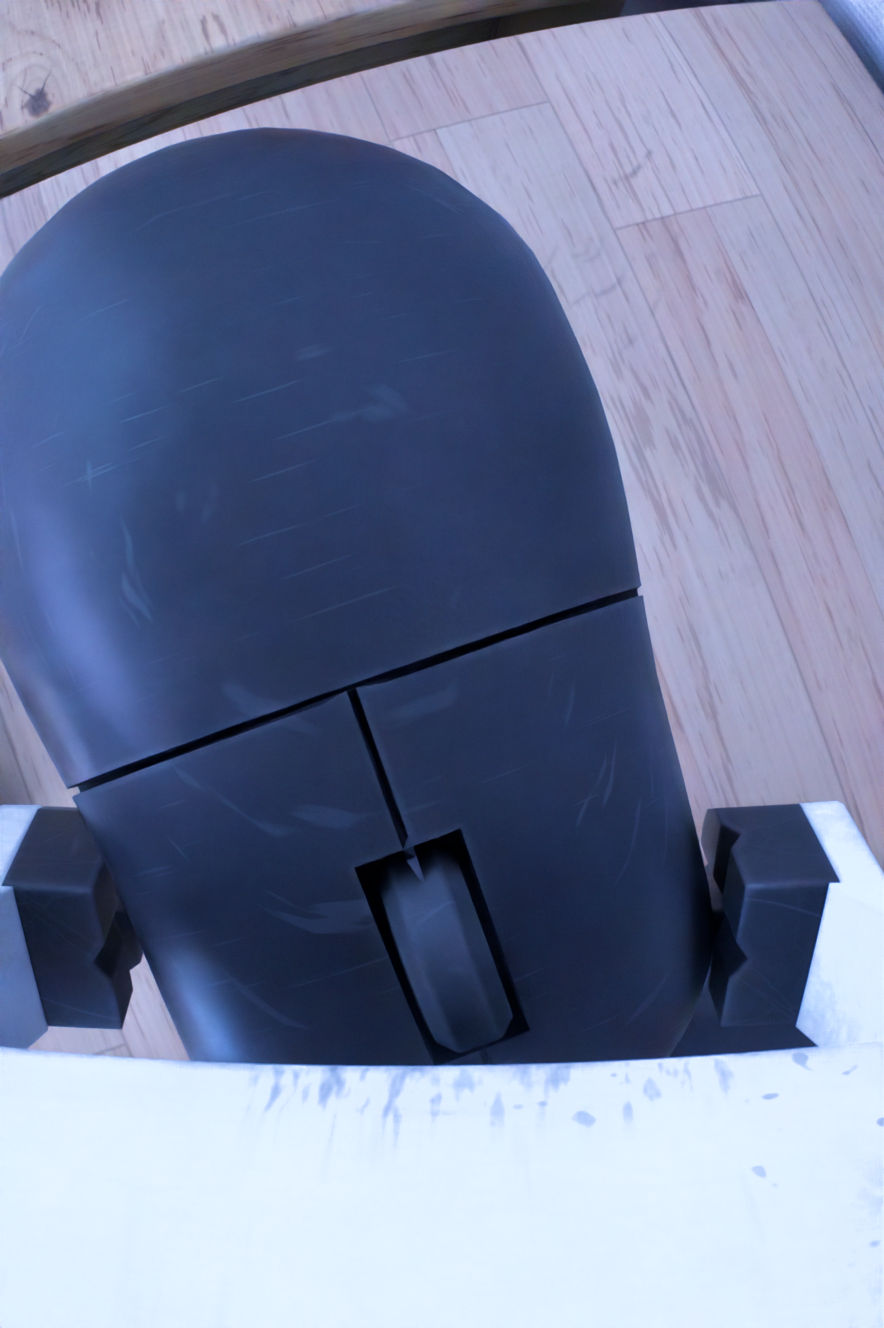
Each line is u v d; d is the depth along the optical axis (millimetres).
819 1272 56
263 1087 71
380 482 93
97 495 91
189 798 93
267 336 93
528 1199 62
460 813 96
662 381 261
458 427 95
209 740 110
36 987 108
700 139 268
